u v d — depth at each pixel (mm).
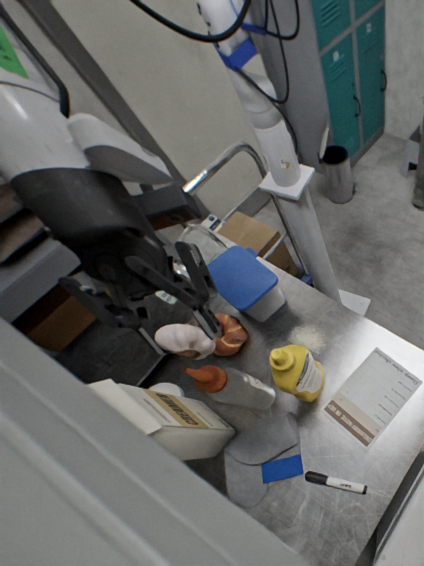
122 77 983
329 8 1182
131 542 51
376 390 531
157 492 66
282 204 782
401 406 520
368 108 1729
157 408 369
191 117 1218
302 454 496
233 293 505
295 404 526
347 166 1604
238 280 514
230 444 491
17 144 173
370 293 1587
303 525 460
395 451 496
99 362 535
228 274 518
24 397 69
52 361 96
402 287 1598
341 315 586
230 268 523
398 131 1972
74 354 564
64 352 566
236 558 62
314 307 593
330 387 536
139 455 76
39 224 480
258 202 1748
